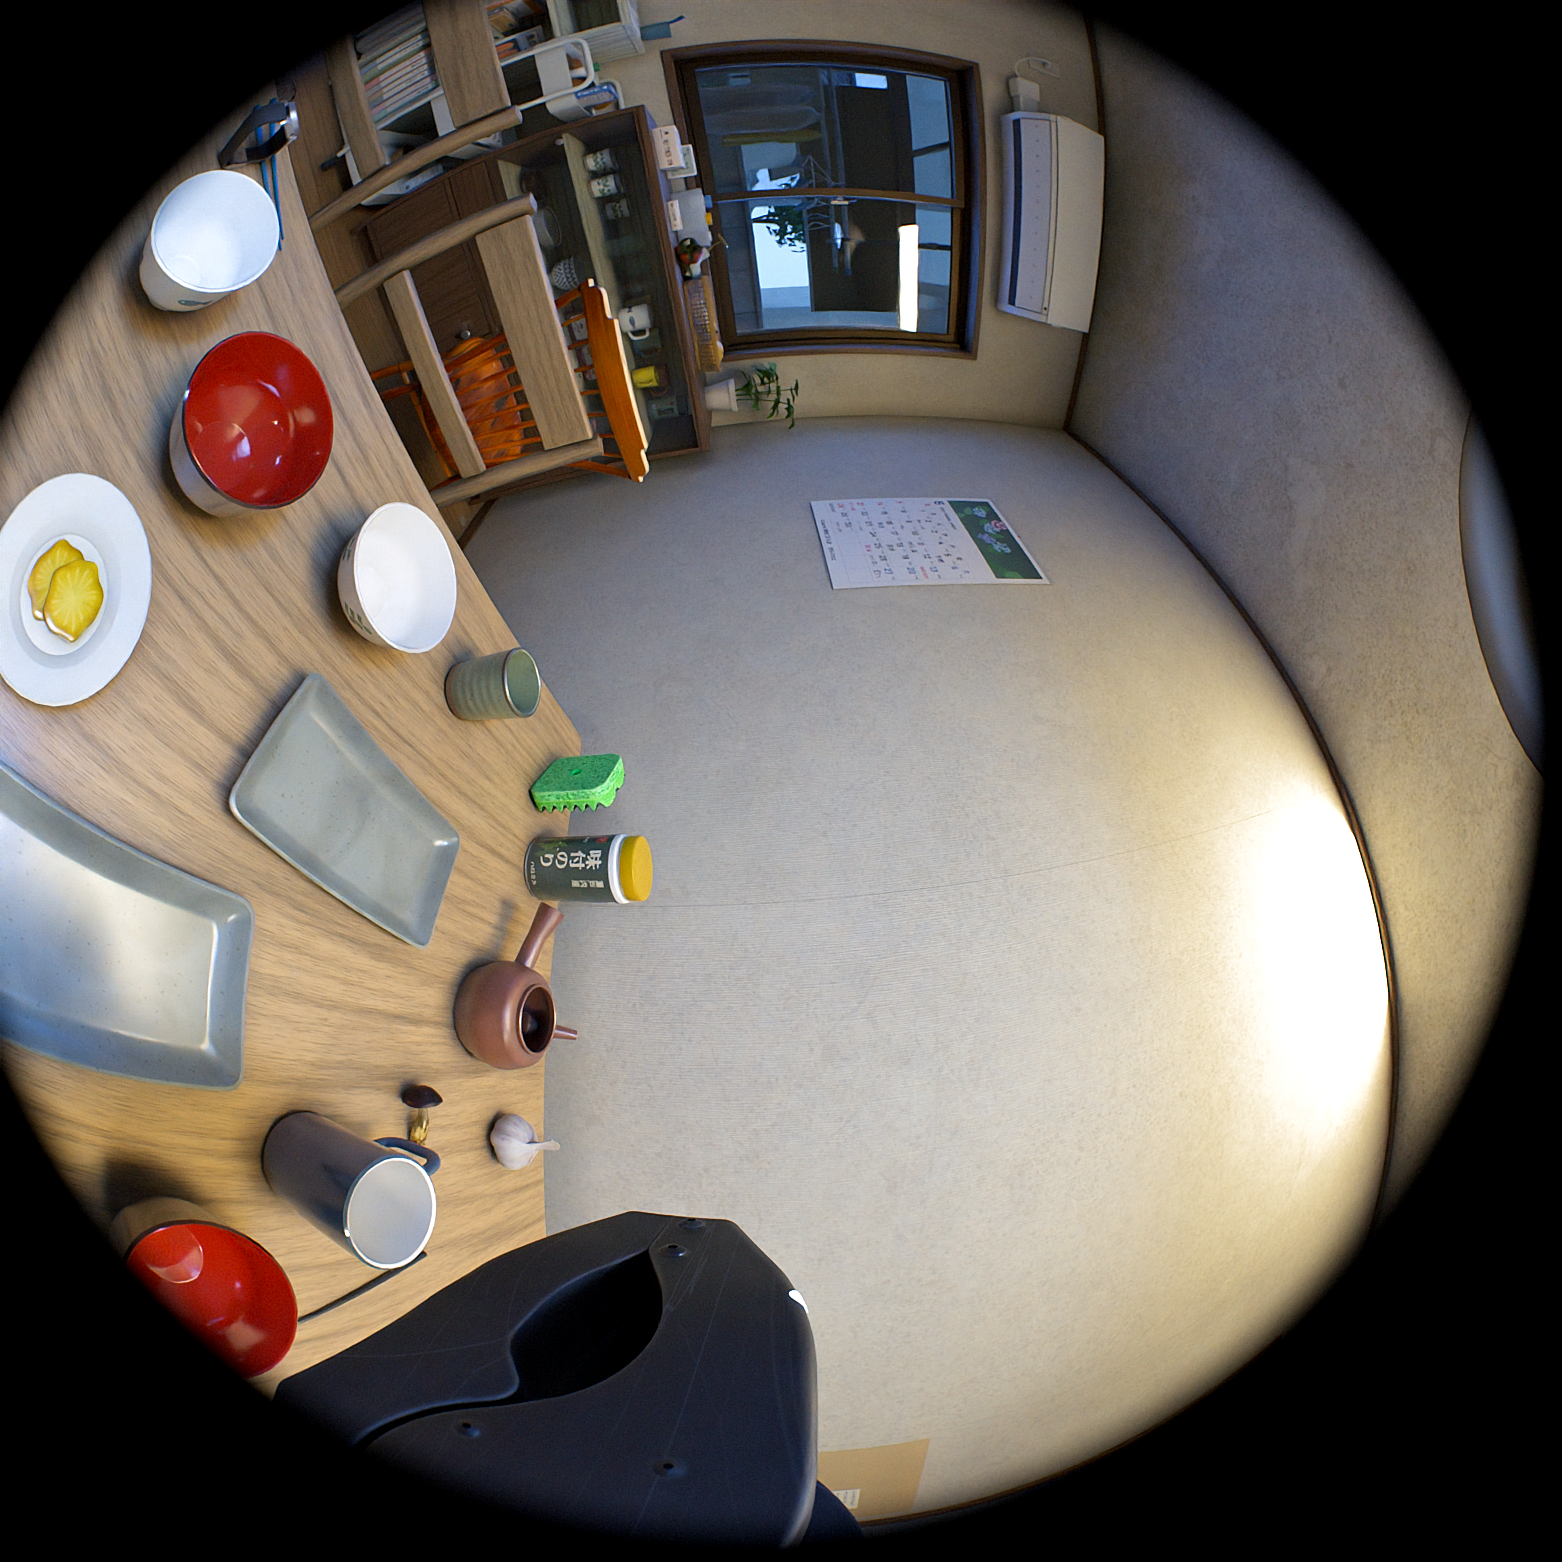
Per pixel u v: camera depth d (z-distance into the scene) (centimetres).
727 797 70.7
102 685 7.5
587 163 56.8
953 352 123.3
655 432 142.4
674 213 70.9
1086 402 123.0
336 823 25.1
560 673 89.9
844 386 140.7
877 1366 21.3
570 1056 51.8
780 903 61.0
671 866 65.7
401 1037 26.9
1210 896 48.7
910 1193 37.5
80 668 6.2
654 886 64.3
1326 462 35.5
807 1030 51.4
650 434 138.2
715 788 71.8
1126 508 106.6
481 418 67.1
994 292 100.7
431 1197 15.8
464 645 43.2
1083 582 88.7
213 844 15.1
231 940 14.5
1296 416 38.7
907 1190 37.8
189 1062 8.7
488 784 46.4
